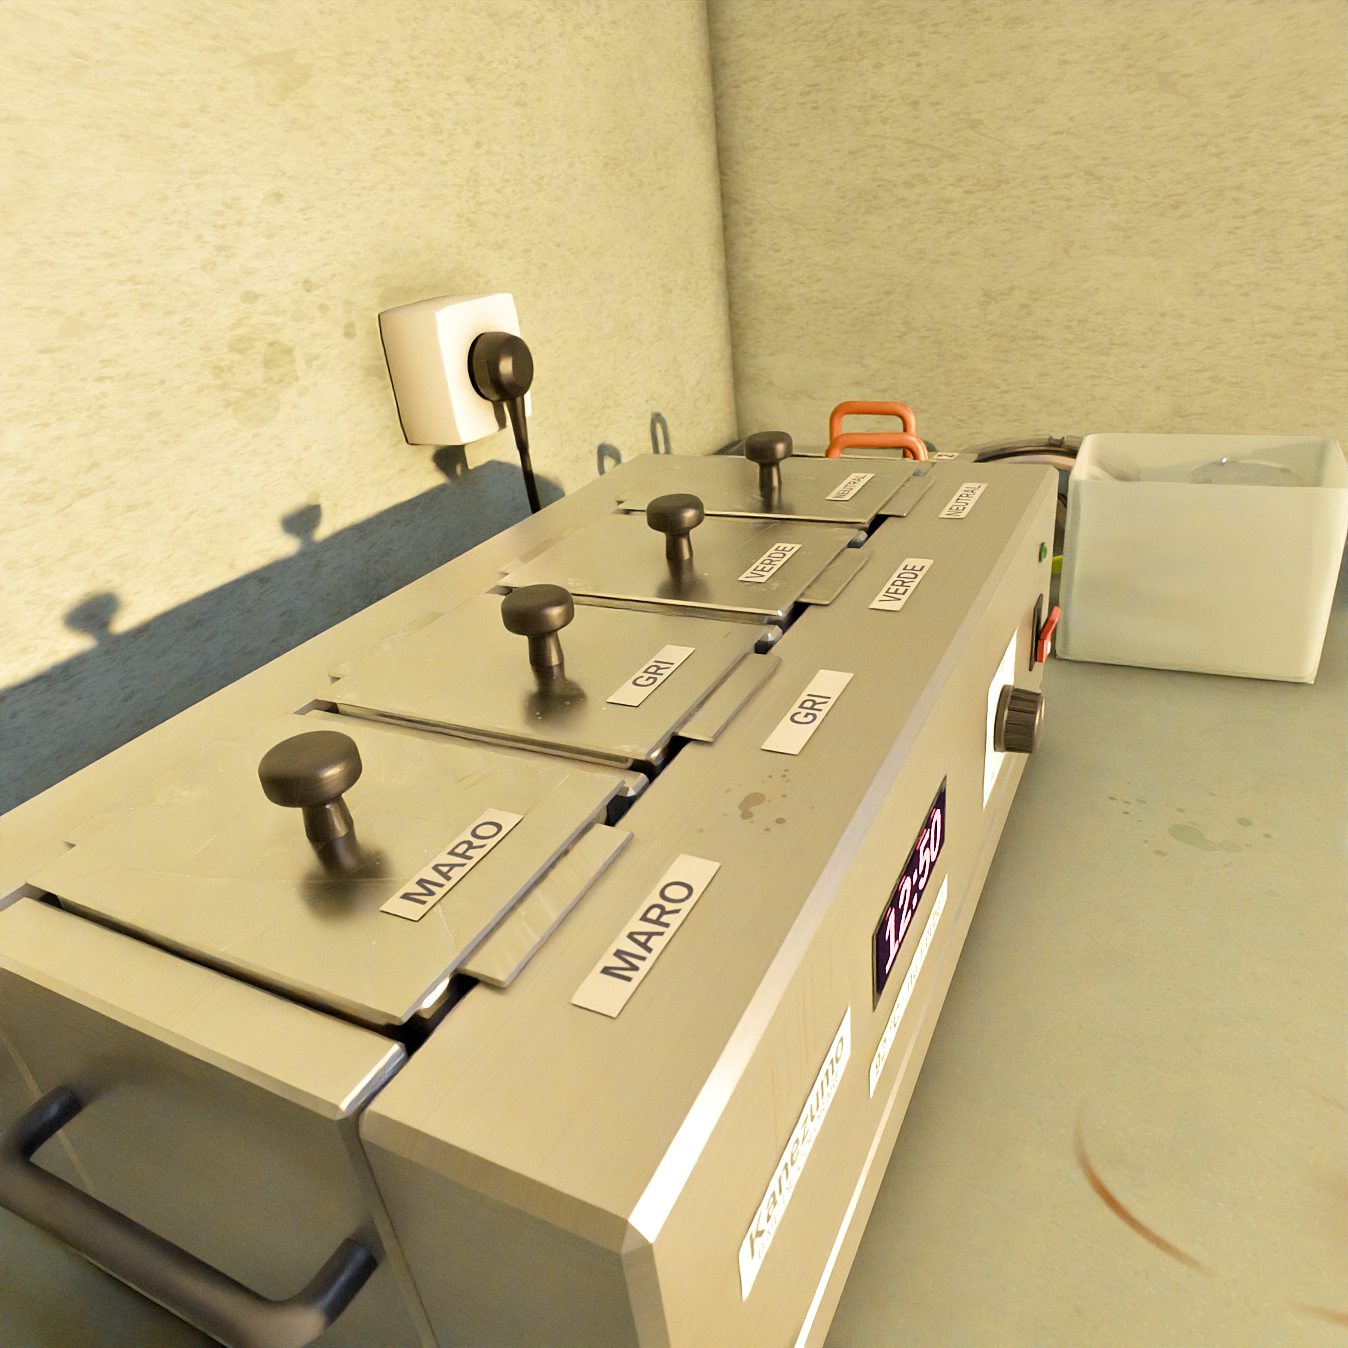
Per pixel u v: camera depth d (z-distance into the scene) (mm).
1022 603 469
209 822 287
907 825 308
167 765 330
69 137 438
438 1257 204
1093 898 476
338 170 572
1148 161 824
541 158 737
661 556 448
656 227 897
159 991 232
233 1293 213
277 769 258
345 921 241
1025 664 508
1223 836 507
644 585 418
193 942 240
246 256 526
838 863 251
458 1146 186
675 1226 178
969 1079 392
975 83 855
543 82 727
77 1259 361
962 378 973
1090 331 903
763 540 453
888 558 430
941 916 382
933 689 327
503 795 283
